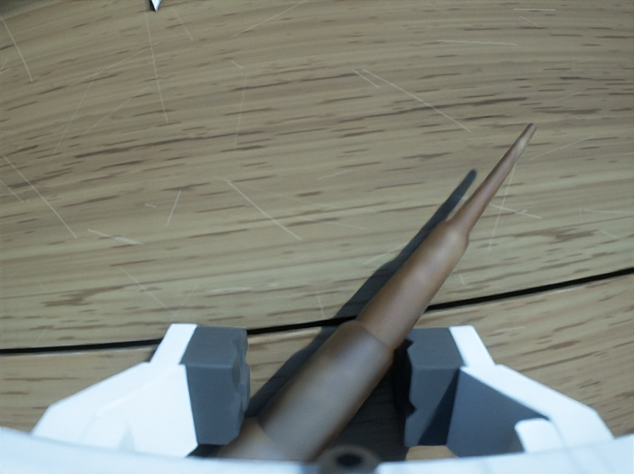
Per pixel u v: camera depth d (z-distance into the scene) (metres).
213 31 0.112
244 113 0.110
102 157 0.109
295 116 0.110
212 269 0.106
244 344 0.094
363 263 0.106
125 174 0.108
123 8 0.113
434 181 0.108
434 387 0.081
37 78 0.111
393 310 0.087
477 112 0.110
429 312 0.108
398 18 0.112
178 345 0.086
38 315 0.105
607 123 0.110
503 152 0.109
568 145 0.109
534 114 0.110
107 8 0.113
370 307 0.089
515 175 0.108
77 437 0.058
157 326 0.105
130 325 0.105
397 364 0.100
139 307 0.105
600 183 0.108
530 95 0.111
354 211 0.108
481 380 0.075
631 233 0.107
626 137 0.110
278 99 0.110
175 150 0.109
